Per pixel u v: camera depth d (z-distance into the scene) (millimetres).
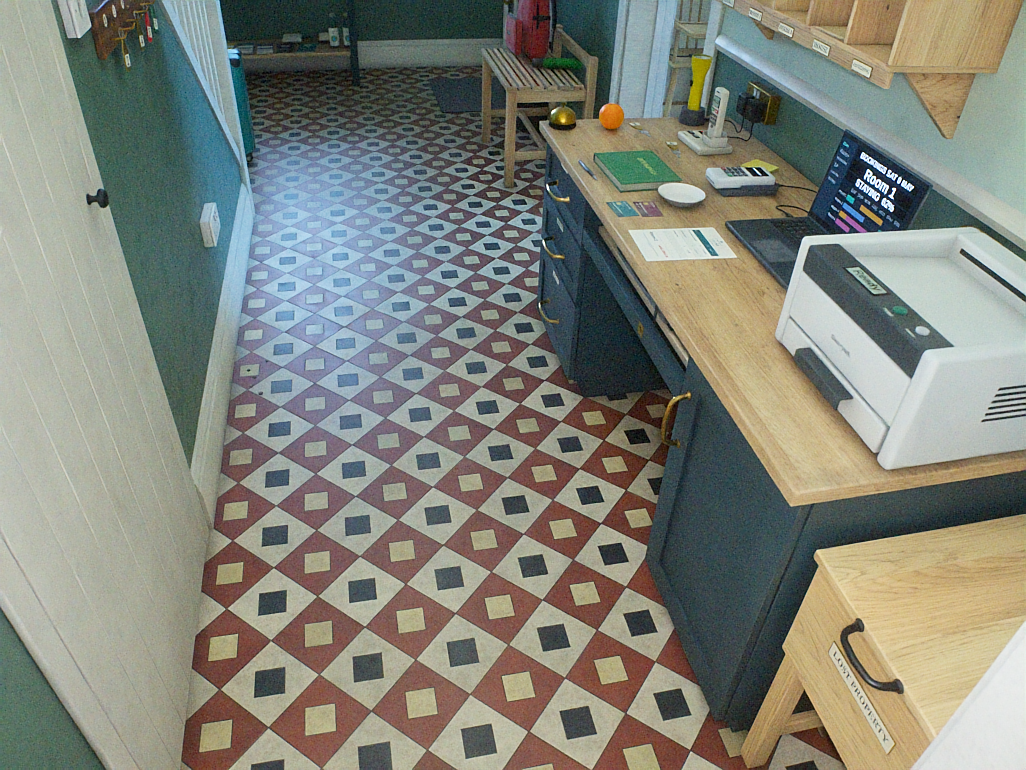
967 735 677
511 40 3818
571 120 2278
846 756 1165
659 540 1750
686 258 1666
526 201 3676
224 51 2960
